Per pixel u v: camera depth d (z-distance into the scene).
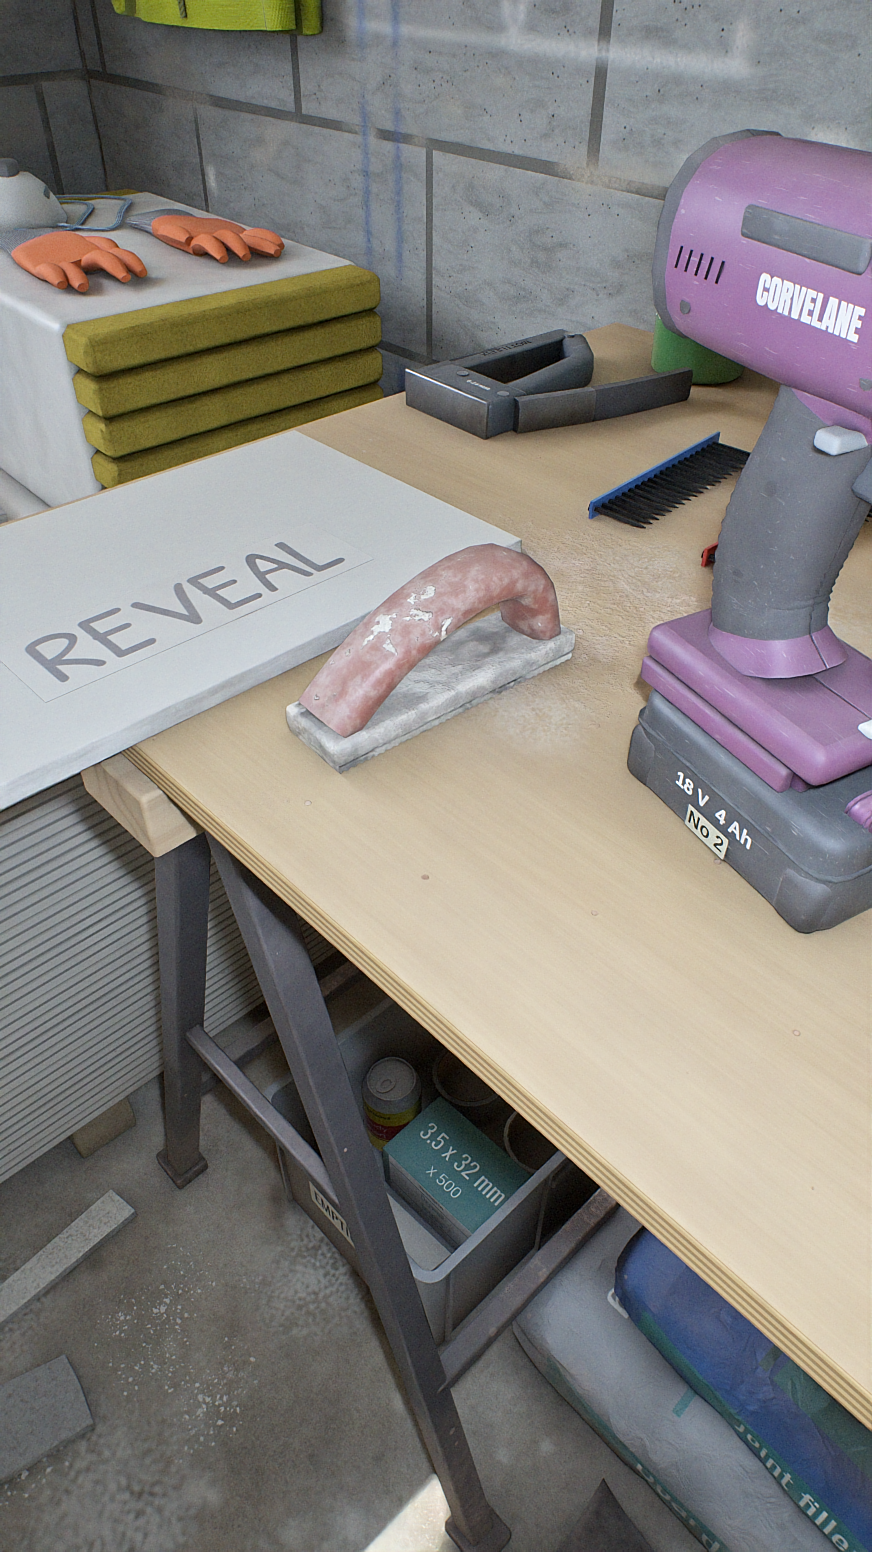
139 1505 0.900
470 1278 0.960
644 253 0.932
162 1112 1.193
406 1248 1.033
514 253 1.039
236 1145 1.163
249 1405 0.961
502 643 0.497
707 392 0.803
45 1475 0.917
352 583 0.545
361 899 0.388
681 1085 0.329
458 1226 1.025
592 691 0.494
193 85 1.285
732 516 0.366
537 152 0.967
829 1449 0.749
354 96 1.101
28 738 0.441
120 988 1.029
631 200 0.917
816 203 0.285
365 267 1.209
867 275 0.272
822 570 0.352
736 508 0.362
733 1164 0.308
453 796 0.434
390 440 0.723
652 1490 0.914
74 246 1.062
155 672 0.480
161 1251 1.070
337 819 0.422
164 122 1.365
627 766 0.451
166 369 0.977
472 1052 0.343
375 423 0.746
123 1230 1.087
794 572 0.352
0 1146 1.018
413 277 1.159
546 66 0.919
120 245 1.145
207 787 0.437
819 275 0.284
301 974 0.565
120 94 1.409
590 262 0.978
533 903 0.388
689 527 0.627
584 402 0.736
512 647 0.494
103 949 0.983
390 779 0.442
